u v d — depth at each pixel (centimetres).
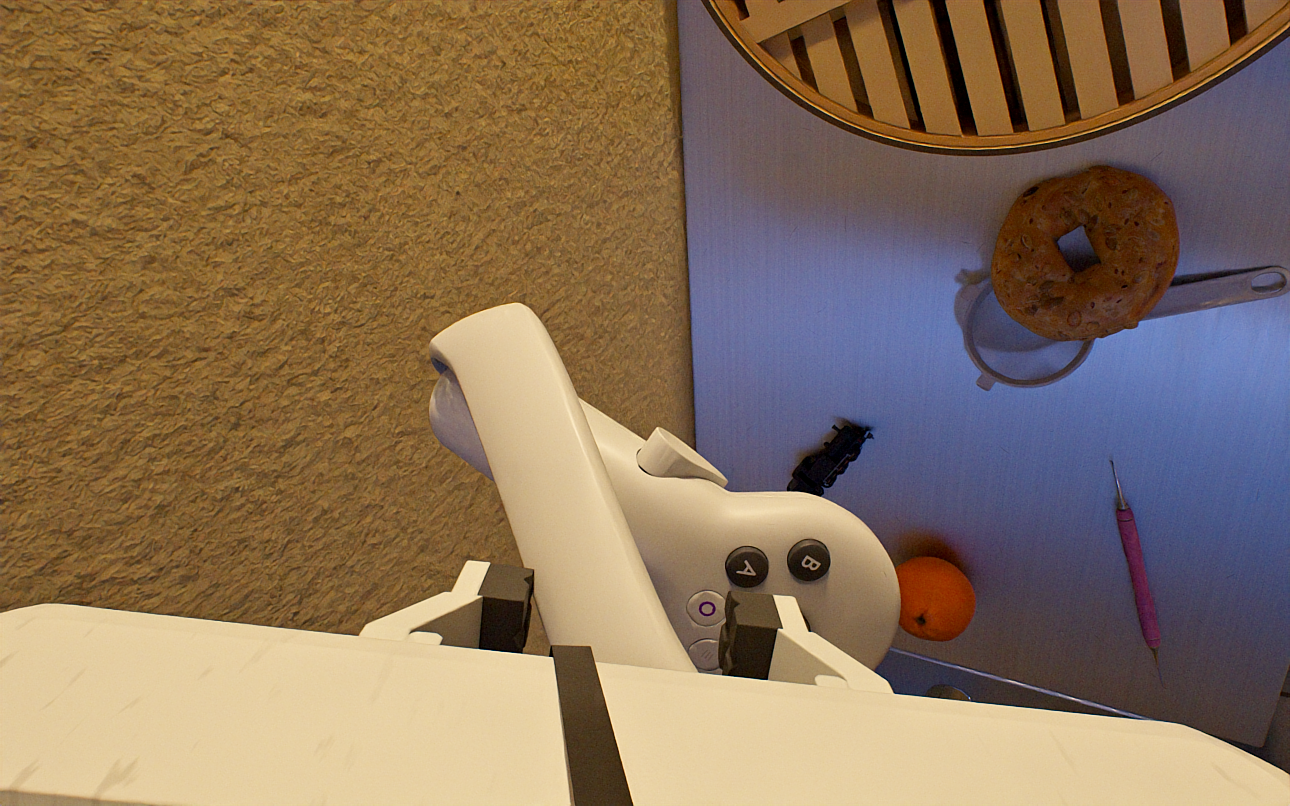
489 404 19.4
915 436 53.8
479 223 38.7
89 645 11.1
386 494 36.0
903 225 49.0
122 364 25.5
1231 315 42.4
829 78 31.7
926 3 29.6
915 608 52.9
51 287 23.5
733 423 60.6
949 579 53.0
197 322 27.4
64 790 8.7
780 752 10.8
